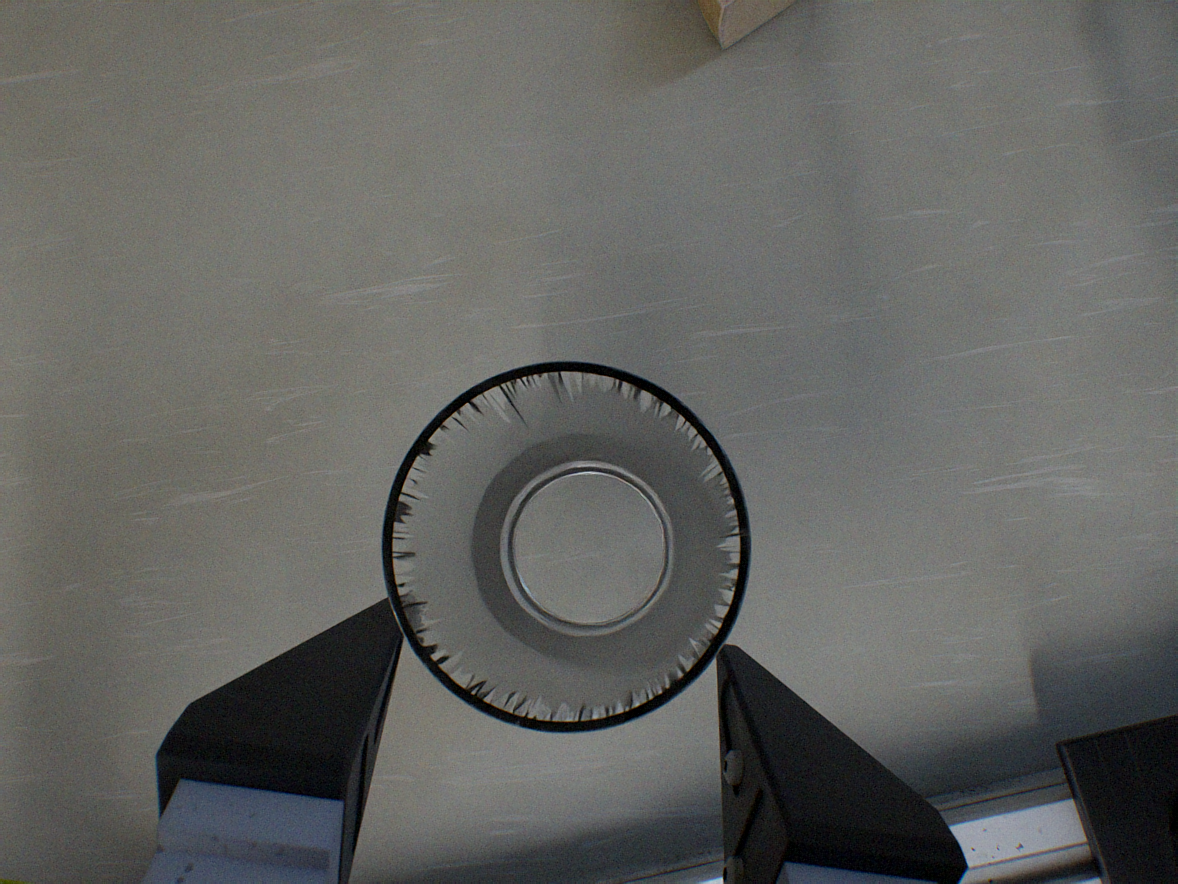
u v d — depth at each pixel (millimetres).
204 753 130
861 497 366
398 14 430
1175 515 350
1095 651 345
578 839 356
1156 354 362
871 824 139
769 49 404
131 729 385
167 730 383
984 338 371
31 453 413
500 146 412
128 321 419
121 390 413
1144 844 291
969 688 348
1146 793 293
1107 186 376
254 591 389
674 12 413
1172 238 369
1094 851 293
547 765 362
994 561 355
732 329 384
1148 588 347
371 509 389
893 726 349
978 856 301
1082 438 359
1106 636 346
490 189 409
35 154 441
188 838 124
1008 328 370
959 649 351
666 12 414
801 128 396
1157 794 293
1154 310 365
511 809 361
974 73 391
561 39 418
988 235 378
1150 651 343
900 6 401
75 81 445
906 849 135
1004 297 373
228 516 396
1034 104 386
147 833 376
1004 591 353
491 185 409
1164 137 377
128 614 394
